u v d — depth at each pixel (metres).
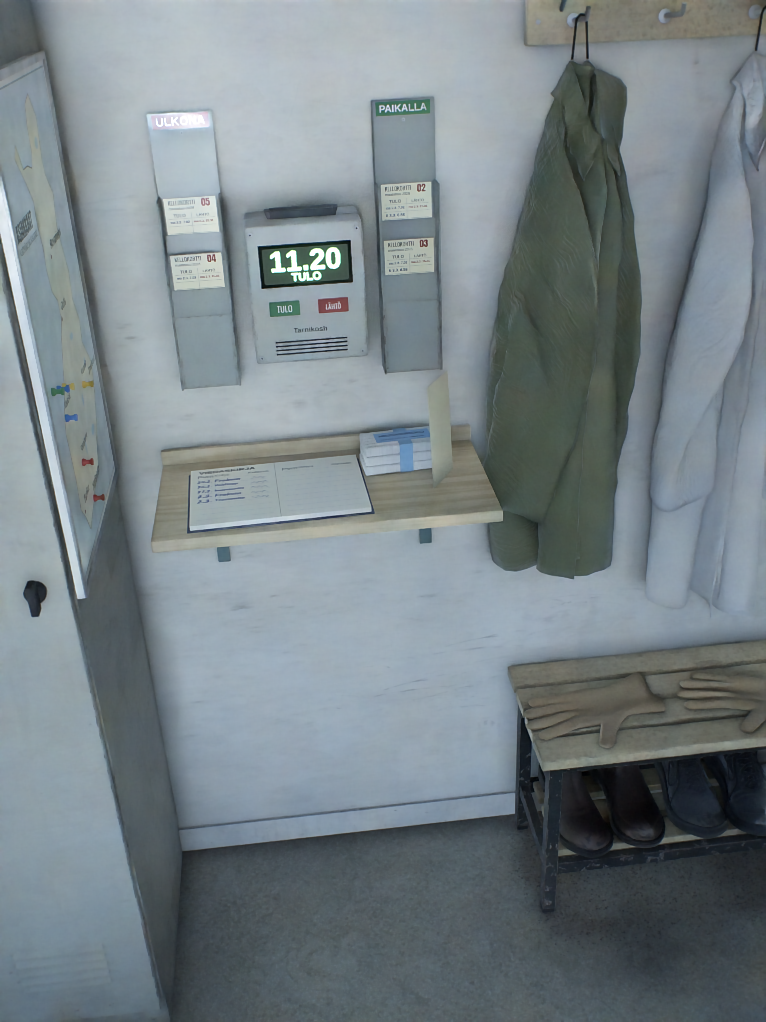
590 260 1.694
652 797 2.222
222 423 1.939
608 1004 2.027
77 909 1.793
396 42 1.667
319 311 1.735
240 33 1.635
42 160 1.493
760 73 1.668
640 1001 2.030
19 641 1.528
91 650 1.601
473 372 1.948
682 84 1.746
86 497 1.597
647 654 2.281
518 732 2.312
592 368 1.765
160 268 1.793
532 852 2.376
